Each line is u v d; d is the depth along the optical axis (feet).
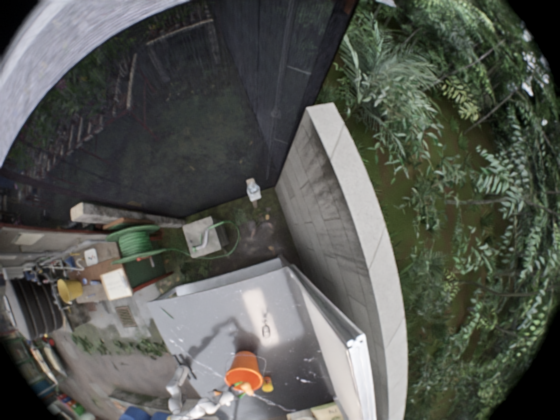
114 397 3.504
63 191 1.586
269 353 3.876
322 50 1.392
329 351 2.751
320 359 3.906
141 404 3.820
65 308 3.780
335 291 3.390
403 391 1.546
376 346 1.956
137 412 3.206
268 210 6.825
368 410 0.952
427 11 2.382
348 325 1.304
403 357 1.688
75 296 2.867
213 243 4.890
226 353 3.794
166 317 3.831
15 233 0.783
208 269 6.339
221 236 5.578
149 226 3.238
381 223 1.965
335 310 1.648
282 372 3.780
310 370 3.827
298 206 4.288
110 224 2.762
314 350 3.952
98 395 3.682
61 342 4.215
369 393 0.983
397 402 1.490
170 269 6.229
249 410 3.401
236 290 4.112
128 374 4.915
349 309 2.821
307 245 4.663
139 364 5.199
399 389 1.561
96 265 3.467
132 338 5.467
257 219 6.760
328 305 1.811
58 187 1.479
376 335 1.925
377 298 1.825
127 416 2.519
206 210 6.679
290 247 6.684
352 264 2.286
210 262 6.395
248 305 4.071
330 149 2.054
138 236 3.171
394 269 1.892
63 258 3.460
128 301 5.788
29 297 1.956
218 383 3.569
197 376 3.558
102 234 3.170
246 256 6.530
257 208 6.820
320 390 3.688
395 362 1.672
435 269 6.734
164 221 4.813
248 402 3.481
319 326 3.081
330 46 1.299
